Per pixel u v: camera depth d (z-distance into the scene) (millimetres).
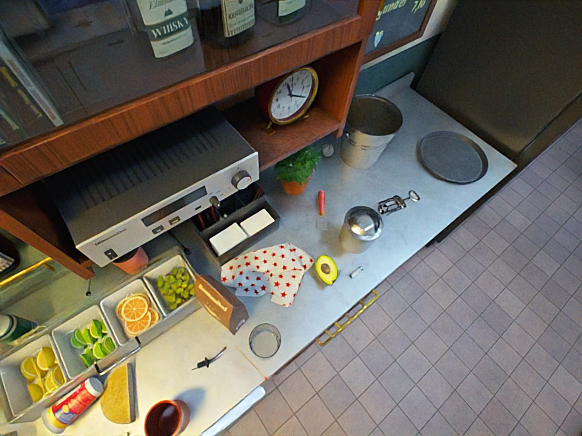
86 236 514
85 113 456
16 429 740
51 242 511
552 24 993
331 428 1532
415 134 1332
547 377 1713
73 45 535
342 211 1110
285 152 759
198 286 737
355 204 1129
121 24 562
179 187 574
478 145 1289
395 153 1268
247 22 542
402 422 1564
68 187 559
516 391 1668
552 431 1585
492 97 1249
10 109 411
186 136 638
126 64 518
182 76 512
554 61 1037
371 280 985
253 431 1506
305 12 637
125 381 780
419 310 1858
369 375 1663
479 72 1240
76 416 729
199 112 676
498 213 2255
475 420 1588
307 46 519
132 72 509
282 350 865
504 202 2309
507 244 2127
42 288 909
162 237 1015
